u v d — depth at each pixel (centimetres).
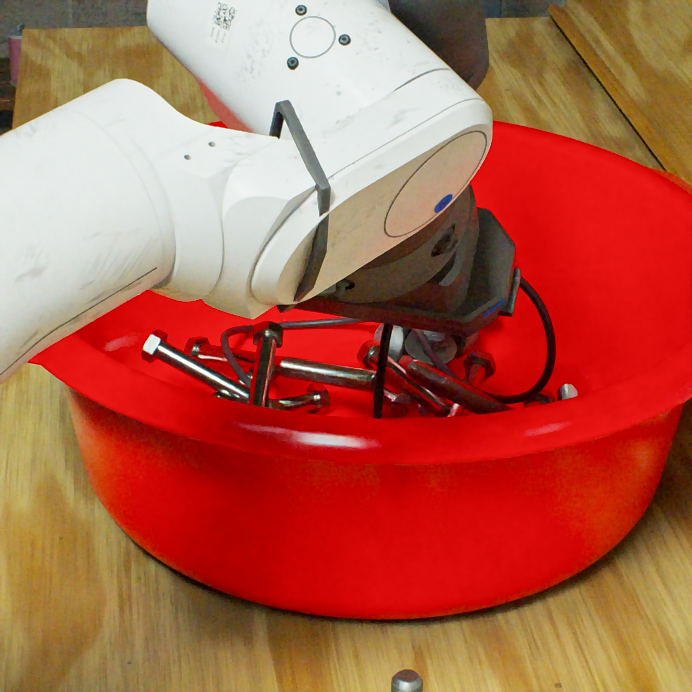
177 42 60.4
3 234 49.9
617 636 83.4
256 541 80.2
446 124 56.4
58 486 93.8
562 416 74.7
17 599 85.0
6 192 50.6
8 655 81.2
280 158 53.7
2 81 341.3
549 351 89.9
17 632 82.7
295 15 57.8
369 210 56.2
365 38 57.5
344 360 106.4
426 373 95.7
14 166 51.2
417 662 81.3
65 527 90.4
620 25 151.8
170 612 84.3
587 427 75.0
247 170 53.1
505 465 77.1
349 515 77.8
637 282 98.8
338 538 78.8
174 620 83.8
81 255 51.4
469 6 60.4
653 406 76.8
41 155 51.7
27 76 149.9
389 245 60.1
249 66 58.3
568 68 154.6
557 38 161.8
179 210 53.0
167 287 55.9
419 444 73.1
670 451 98.2
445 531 78.8
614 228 100.1
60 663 80.7
